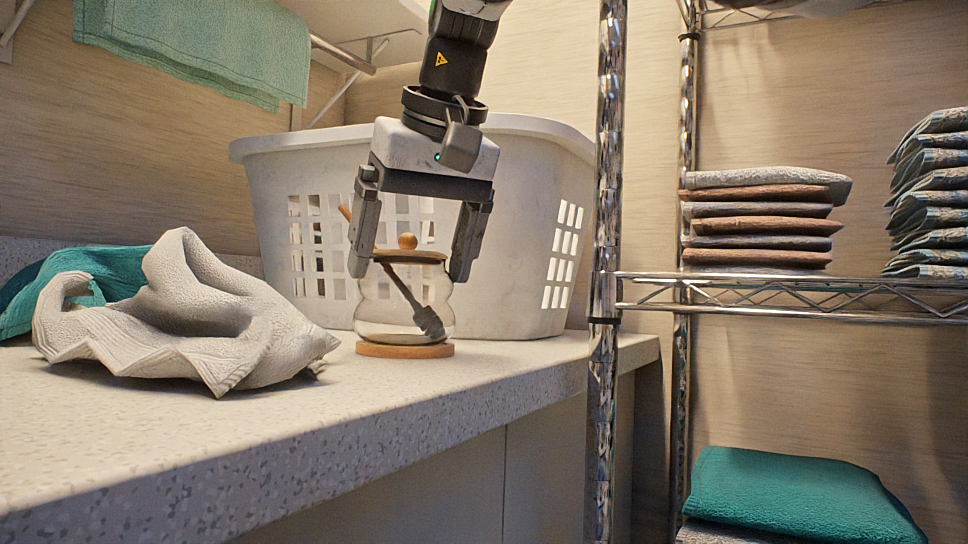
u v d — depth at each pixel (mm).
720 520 570
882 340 815
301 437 260
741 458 698
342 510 338
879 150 827
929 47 808
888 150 822
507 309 721
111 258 540
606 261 531
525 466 569
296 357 346
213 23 725
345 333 750
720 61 925
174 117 911
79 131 791
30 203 742
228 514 227
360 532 353
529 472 577
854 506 554
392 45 1080
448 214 709
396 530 385
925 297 796
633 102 981
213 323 396
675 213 943
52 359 362
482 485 490
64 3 772
